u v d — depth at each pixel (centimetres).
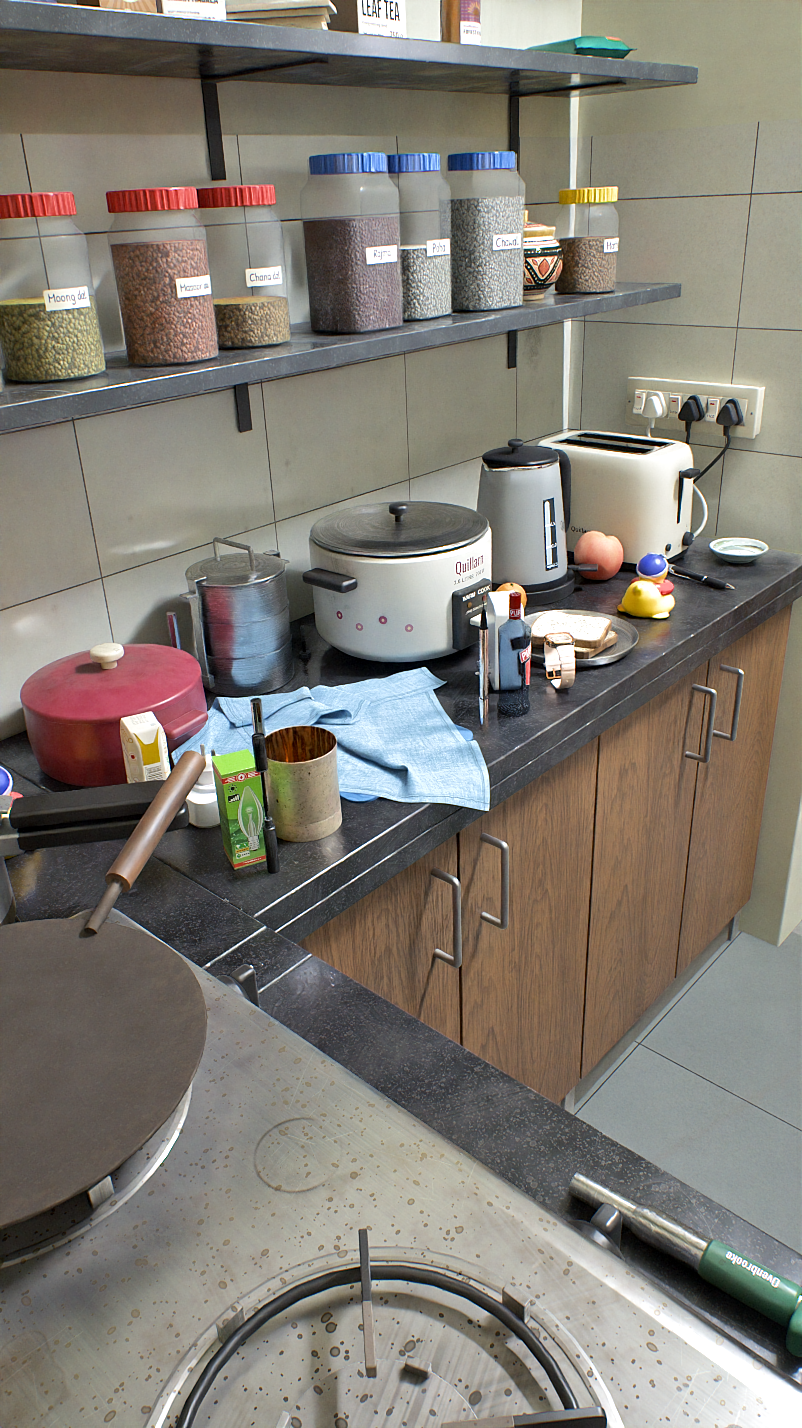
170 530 137.4
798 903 213.0
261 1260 52.9
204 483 139.4
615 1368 47.3
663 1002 195.3
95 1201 56.0
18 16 83.6
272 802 103.1
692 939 189.8
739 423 172.1
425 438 170.2
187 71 114.6
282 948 89.1
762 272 164.8
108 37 89.7
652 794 157.7
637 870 161.7
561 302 151.9
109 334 122.9
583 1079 176.3
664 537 169.0
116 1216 55.7
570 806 138.6
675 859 172.3
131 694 113.1
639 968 174.1
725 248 167.4
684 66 154.9
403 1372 47.1
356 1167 57.8
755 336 169.3
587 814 143.0
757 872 207.8
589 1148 69.1
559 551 159.6
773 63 152.9
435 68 123.2
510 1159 68.6
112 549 131.5
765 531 180.3
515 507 154.7
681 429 180.6
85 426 123.9
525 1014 146.2
